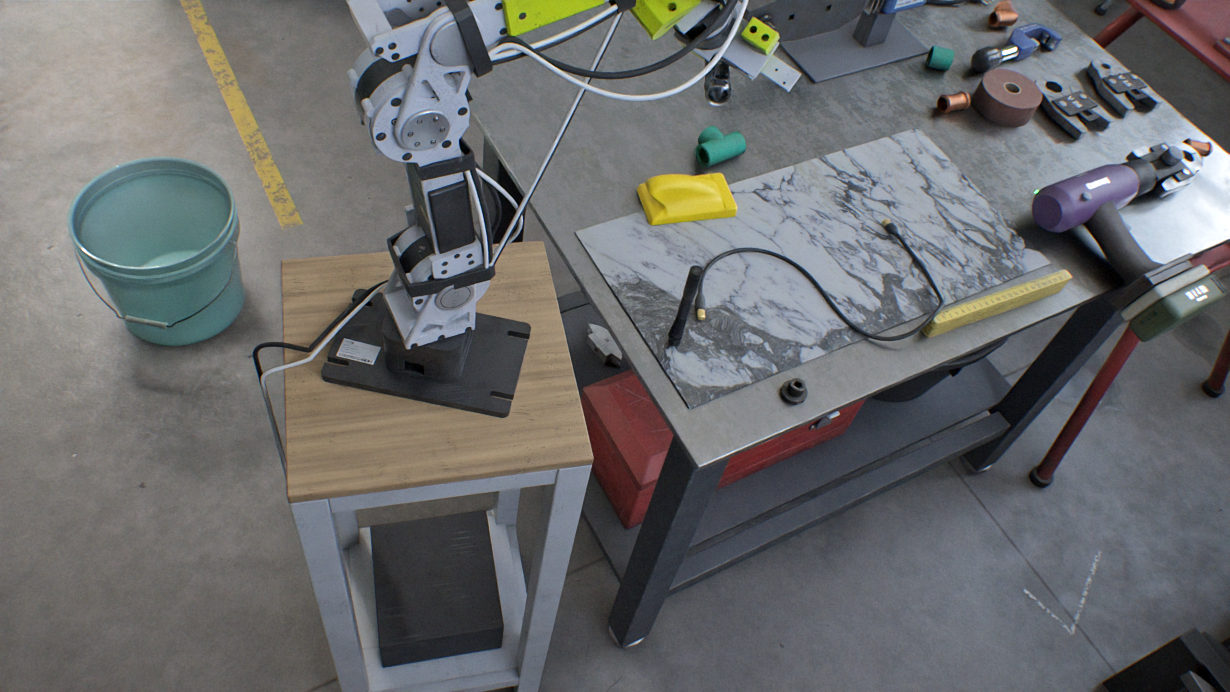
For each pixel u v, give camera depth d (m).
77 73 2.555
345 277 1.161
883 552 2.023
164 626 1.745
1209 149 1.541
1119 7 3.439
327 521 1.043
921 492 2.123
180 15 2.748
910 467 1.918
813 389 1.177
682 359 1.174
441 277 0.951
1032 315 1.299
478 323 1.133
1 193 2.284
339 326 1.090
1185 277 1.314
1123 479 2.215
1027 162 1.491
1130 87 1.607
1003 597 1.997
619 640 1.809
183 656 1.719
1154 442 2.290
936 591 1.985
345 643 1.335
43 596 1.749
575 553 1.932
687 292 1.099
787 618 1.908
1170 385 2.404
